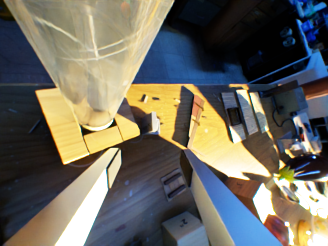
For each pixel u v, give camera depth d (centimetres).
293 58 198.6
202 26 157.1
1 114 14.5
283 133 55.0
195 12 135.4
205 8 133.6
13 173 14.2
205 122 31.4
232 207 5.8
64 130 14.2
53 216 5.0
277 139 50.4
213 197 6.3
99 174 7.7
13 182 14.0
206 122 31.5
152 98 24.9
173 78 135.1
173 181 23.5
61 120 14.3
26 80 75.9
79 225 5.5
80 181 7.0
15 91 15.4
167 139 25.0
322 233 50.2
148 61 122.7
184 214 23.2
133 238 19.0
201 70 161.3
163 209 22.1
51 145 16.2
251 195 23.8
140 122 22.8
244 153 37.5
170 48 140.6
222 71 185.5
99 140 15.8
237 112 38.6
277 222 29.3
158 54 130.5
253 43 261.9
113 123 18.8
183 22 160.0
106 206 18.0
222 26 146.8
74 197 6.0
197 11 134.8
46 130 16.2
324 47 166.7
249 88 46.3
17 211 13.8
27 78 76.3
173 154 25.1
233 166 33.8
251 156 39.1
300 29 152.9
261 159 41.8
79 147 14.7
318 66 86.5
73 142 14.5
